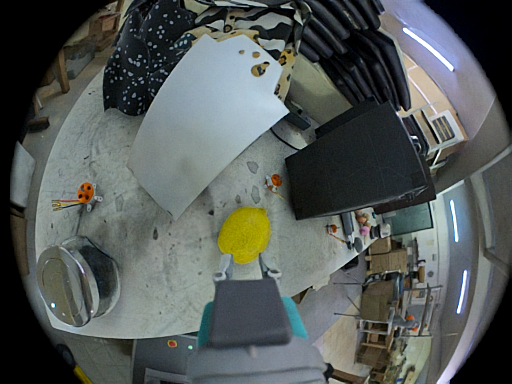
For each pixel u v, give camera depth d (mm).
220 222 240
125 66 98
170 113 100
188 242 201
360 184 216
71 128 86
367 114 192
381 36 217
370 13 118
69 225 85
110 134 143
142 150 120
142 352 313
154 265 161
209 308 69
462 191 1335
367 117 193
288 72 216
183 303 169
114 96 120
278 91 250
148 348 344
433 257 2852
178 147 116
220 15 98
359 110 372
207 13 91
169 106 96
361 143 209
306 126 462
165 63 131
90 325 61
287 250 314
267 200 313
